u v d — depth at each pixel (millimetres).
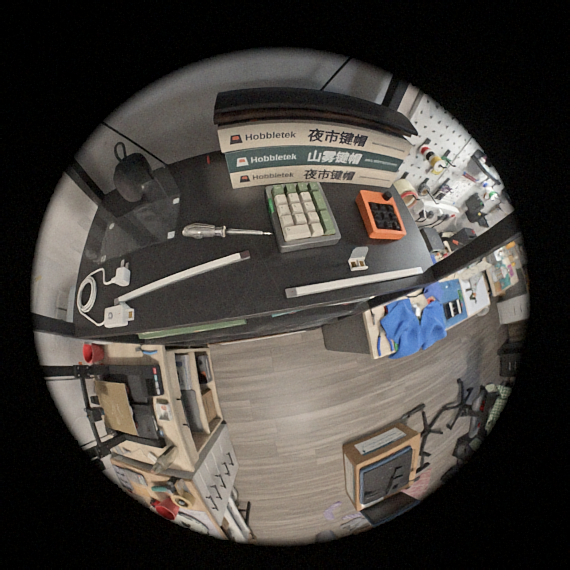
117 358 616
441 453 1062
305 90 167
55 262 407
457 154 283
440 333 628
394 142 201
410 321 652
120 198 293
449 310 681
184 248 260
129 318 221
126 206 285
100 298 233
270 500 990
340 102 169
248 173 265
